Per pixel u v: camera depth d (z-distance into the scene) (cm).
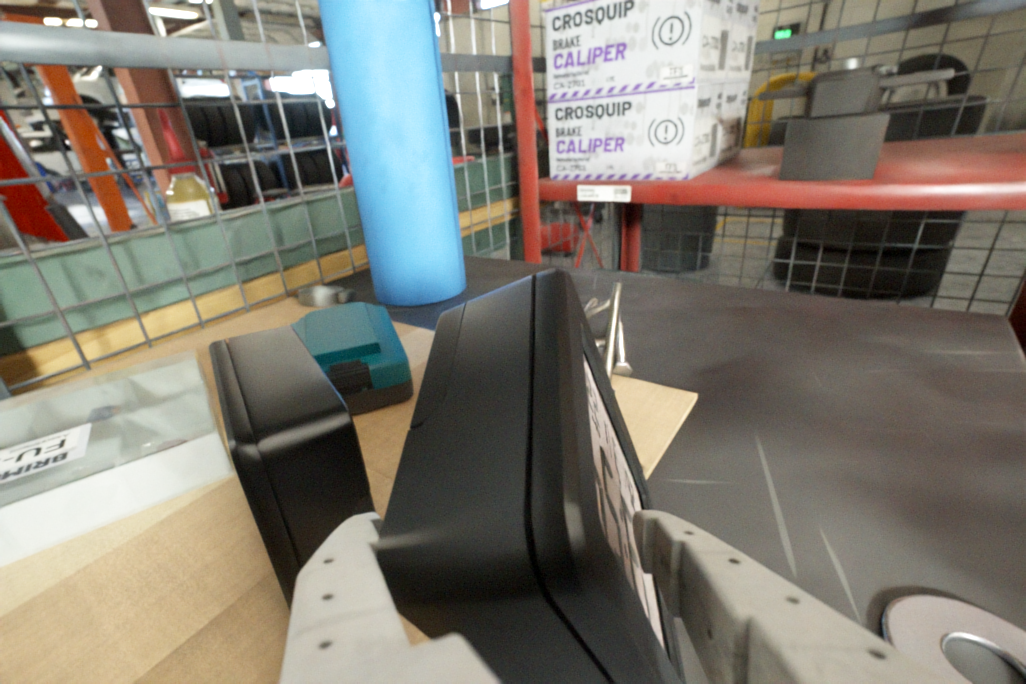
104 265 47.5
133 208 971.5
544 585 7.1
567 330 10.0
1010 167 58.3
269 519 14.5
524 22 74.8
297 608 6.6
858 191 59.1
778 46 99.9
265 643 16.9
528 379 9.2
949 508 20.1
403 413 29.5
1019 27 405.2
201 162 47.6
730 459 23.8
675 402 27.9
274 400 15.9
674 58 68.3
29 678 16.8
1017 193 51.9
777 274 289.9
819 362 31.3
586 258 368.8
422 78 40.4
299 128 719.0
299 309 48.7
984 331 33.0
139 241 49.4
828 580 17.6
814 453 23.6
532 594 6.9
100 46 40.3
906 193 56.7
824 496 21.1
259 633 17.3
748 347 33.9
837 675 5.1
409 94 40.1
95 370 39.5
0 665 17.4
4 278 42.3
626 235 129.6
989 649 15.3
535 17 624.2
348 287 55.2
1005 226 344.8
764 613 6.1
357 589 6.8
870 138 59.0
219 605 18.5
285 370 18.0
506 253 402.1
